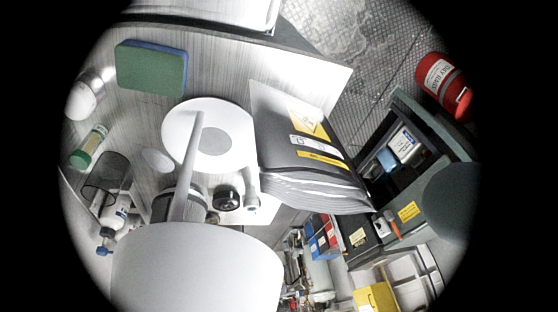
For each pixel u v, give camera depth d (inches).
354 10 36.61
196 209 17.47
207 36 9.47
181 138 13.52
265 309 5.96
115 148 14.04
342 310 89.33
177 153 14.52
